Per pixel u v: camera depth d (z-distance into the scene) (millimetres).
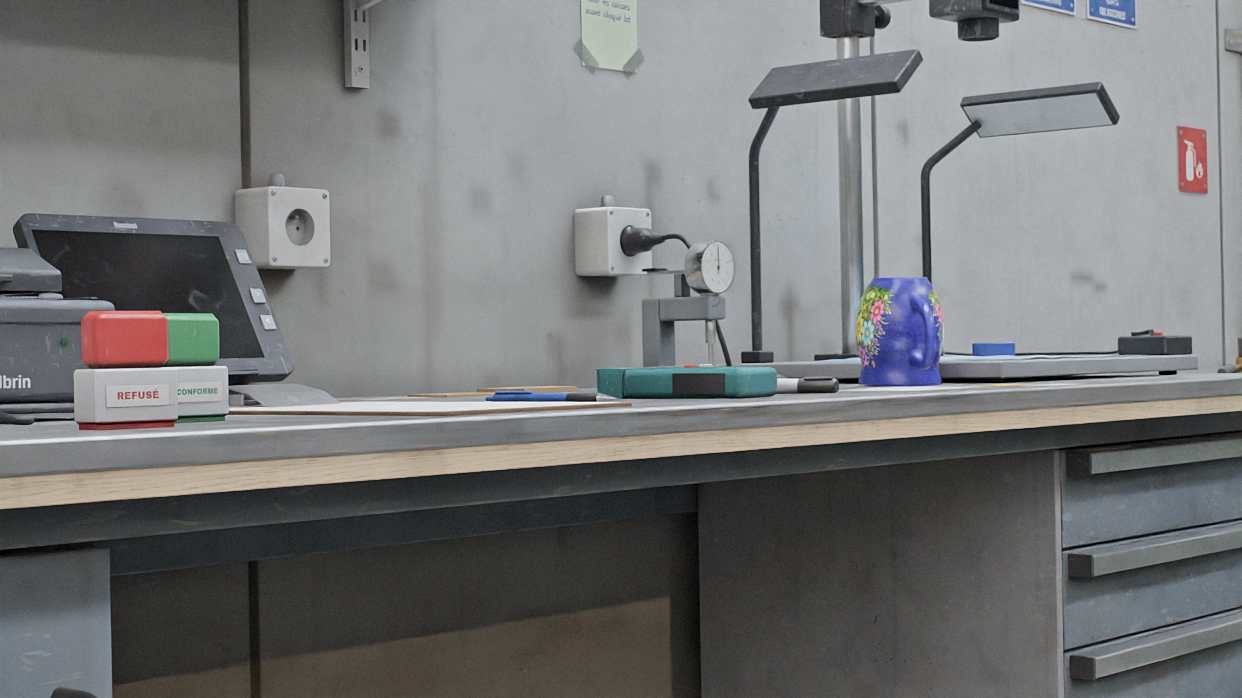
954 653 2337
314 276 2201
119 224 1905
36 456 1200
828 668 2455
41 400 1532
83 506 1297
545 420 1526
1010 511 2287
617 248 2490
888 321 2272
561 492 1629
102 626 1317
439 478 1530
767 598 2515
